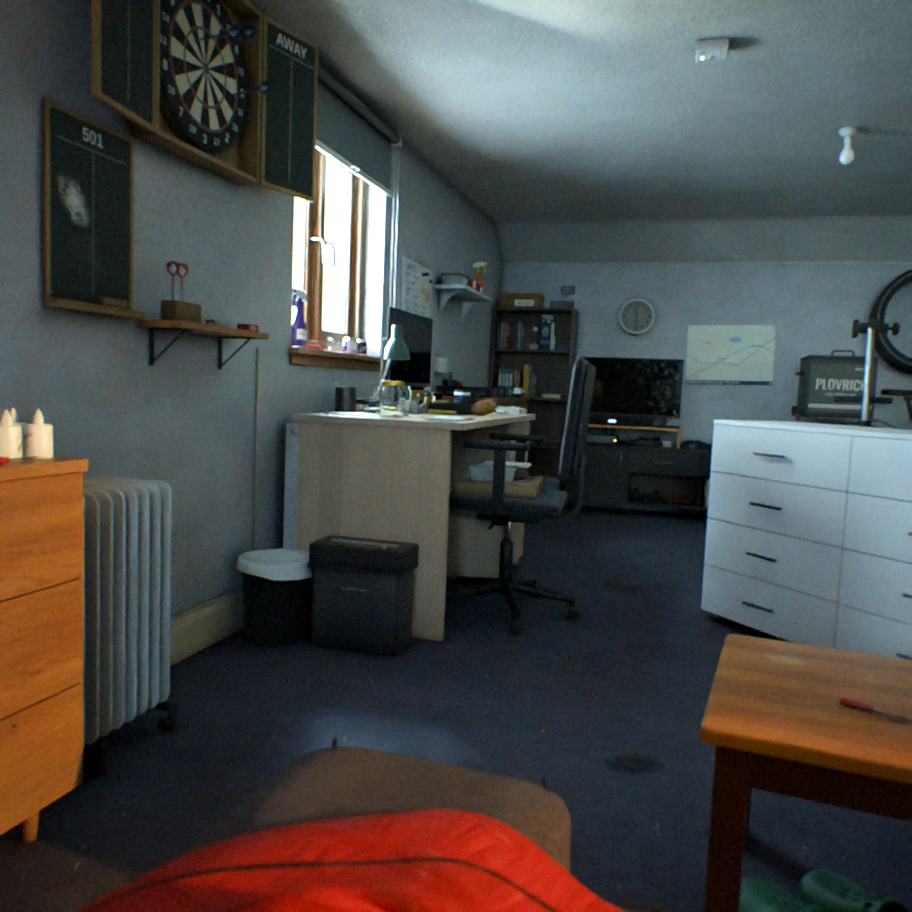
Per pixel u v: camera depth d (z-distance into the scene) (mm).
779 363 5649
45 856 1426
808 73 2951
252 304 2718
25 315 1798
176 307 2159
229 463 2644
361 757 734
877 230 5224
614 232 5679
